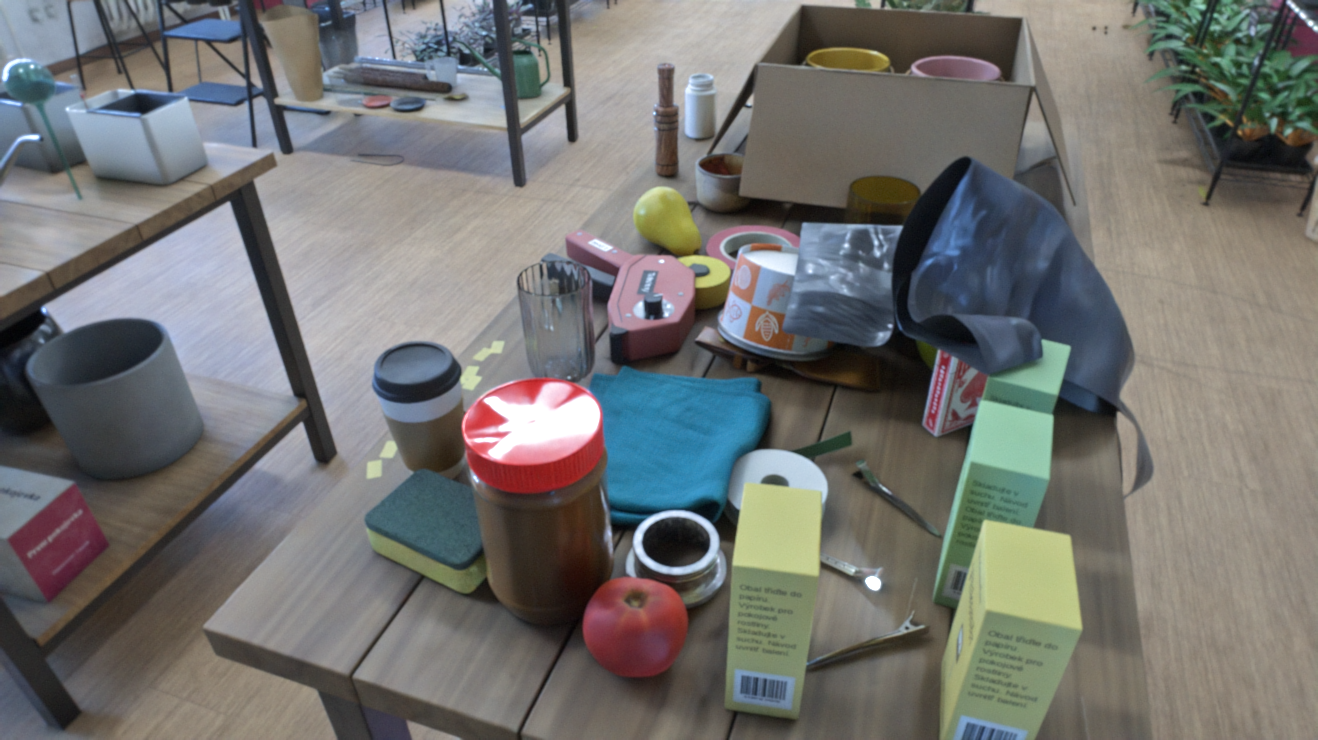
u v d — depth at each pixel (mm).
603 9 5716
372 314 2616
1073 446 721
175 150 1526
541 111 3406
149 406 1685
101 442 1670
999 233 674
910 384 794
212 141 3813
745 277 783
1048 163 1190
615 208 1108
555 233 3047
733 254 1004
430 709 536
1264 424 2150
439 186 3390
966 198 654
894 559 623
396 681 545
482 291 2722
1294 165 3066
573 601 558
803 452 701
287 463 2067
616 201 1125
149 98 1557
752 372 812
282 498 1970
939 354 697
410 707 544
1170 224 3057
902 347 844
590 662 554
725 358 812
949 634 585
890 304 742
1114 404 726
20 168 1602
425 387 624
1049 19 5391
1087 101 4131
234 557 1826
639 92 4307
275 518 1918
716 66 4652
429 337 2510
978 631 436
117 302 2689
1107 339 717
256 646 568
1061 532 642
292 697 1552
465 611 589
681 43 5027
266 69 3461
